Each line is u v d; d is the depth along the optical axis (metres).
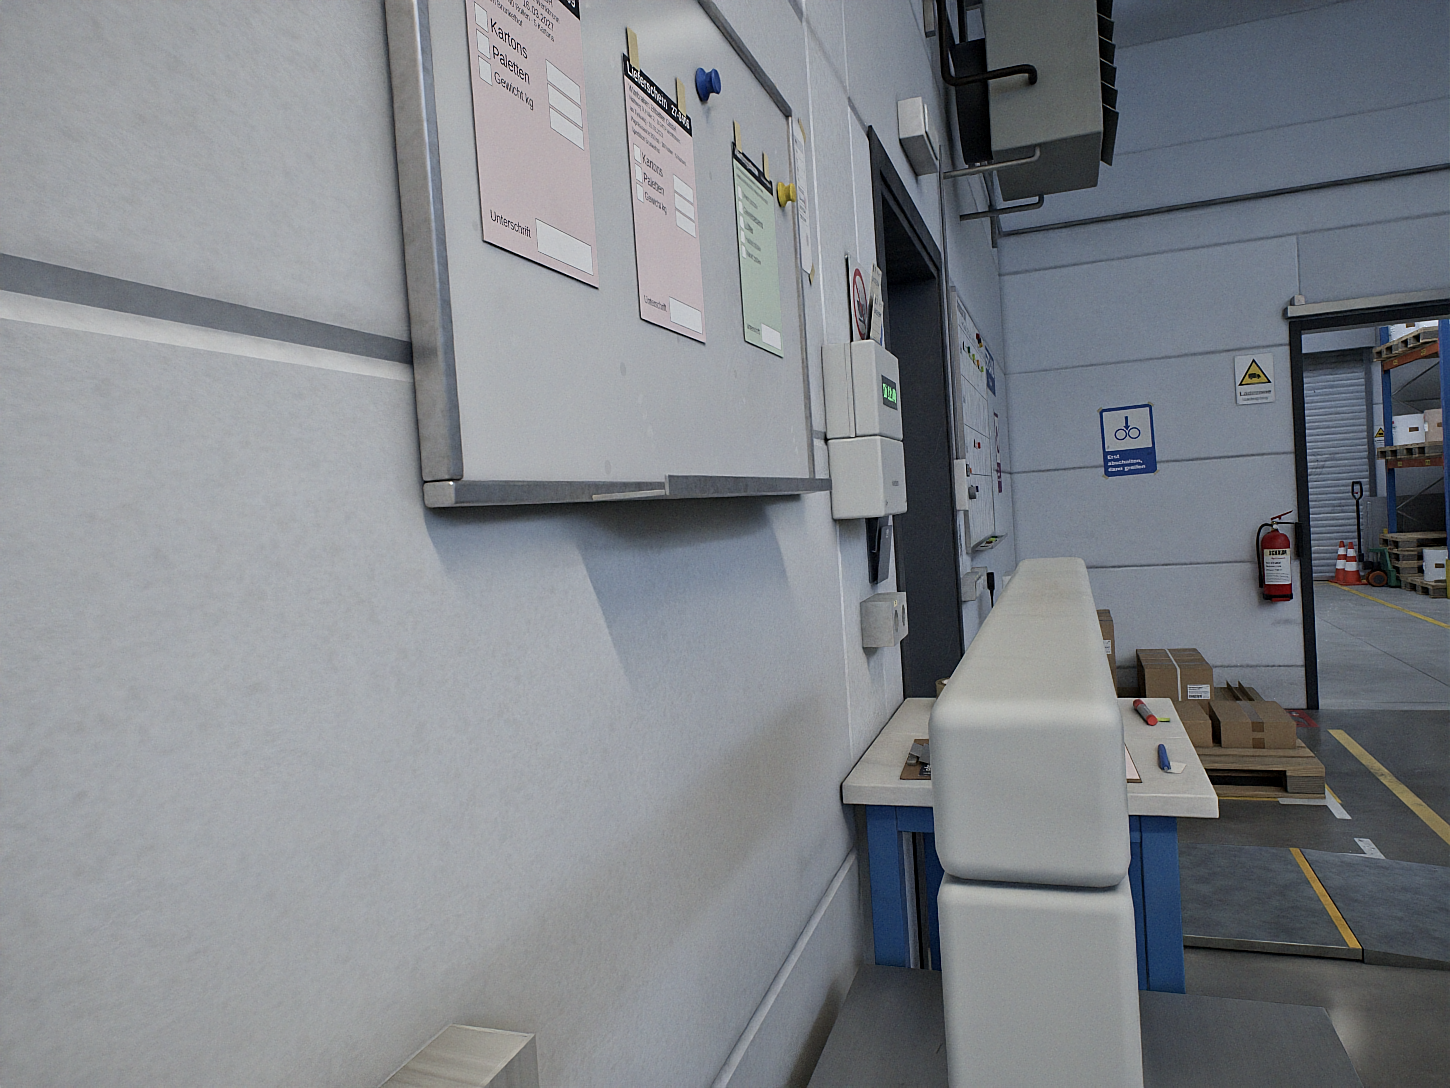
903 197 2.266
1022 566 1.093
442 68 0.538
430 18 0.529
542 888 0.625
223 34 0.417
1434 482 11.255
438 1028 0.519
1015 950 0.406
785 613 1.185
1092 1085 0.399
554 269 0.646
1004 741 0.403
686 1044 0.830
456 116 0.548
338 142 0.482
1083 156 3.230
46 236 0.339
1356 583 11.318
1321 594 10.704
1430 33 5.275
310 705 0.444
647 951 0.767
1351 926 2.861
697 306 0.894
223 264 0.411
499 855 0.581
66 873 0.334
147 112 0.380
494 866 0.576
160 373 0.379
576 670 0.682
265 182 0.435
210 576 0.397
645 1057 0.754
